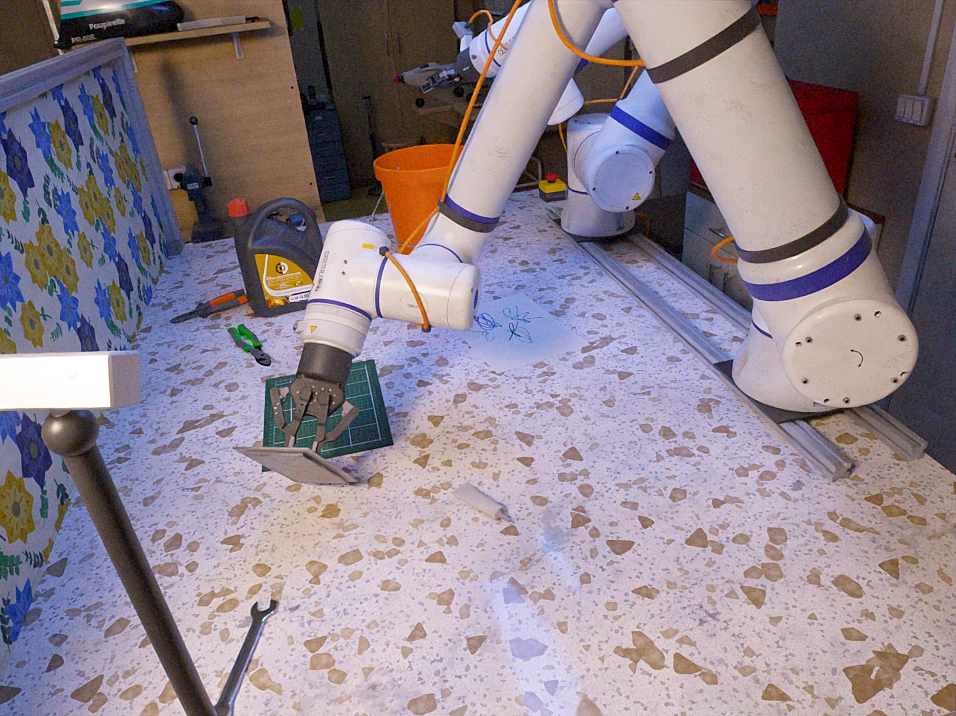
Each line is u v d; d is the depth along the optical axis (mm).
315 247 1643
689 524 952
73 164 1415
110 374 336
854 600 819
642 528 953
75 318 1277
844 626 789
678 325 1381
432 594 885
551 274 1724
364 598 889
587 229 1815
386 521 1010
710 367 1280
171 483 1129
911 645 759
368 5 5007
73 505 1100
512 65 958
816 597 828
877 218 2053
